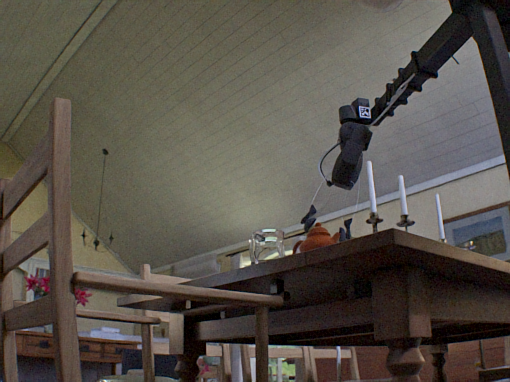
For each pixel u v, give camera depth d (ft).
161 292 2.697
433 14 12.968
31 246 2.926
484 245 14.726
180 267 27.514
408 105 15.310
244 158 20.275
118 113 21.940
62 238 2.486
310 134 17.930
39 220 2.809
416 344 3.126
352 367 9.192
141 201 25.816
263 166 20.094
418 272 3.289
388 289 3.252
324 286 3.961
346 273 3.471
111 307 30.163
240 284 3.815
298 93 16.966
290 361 27.084
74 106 23.070
